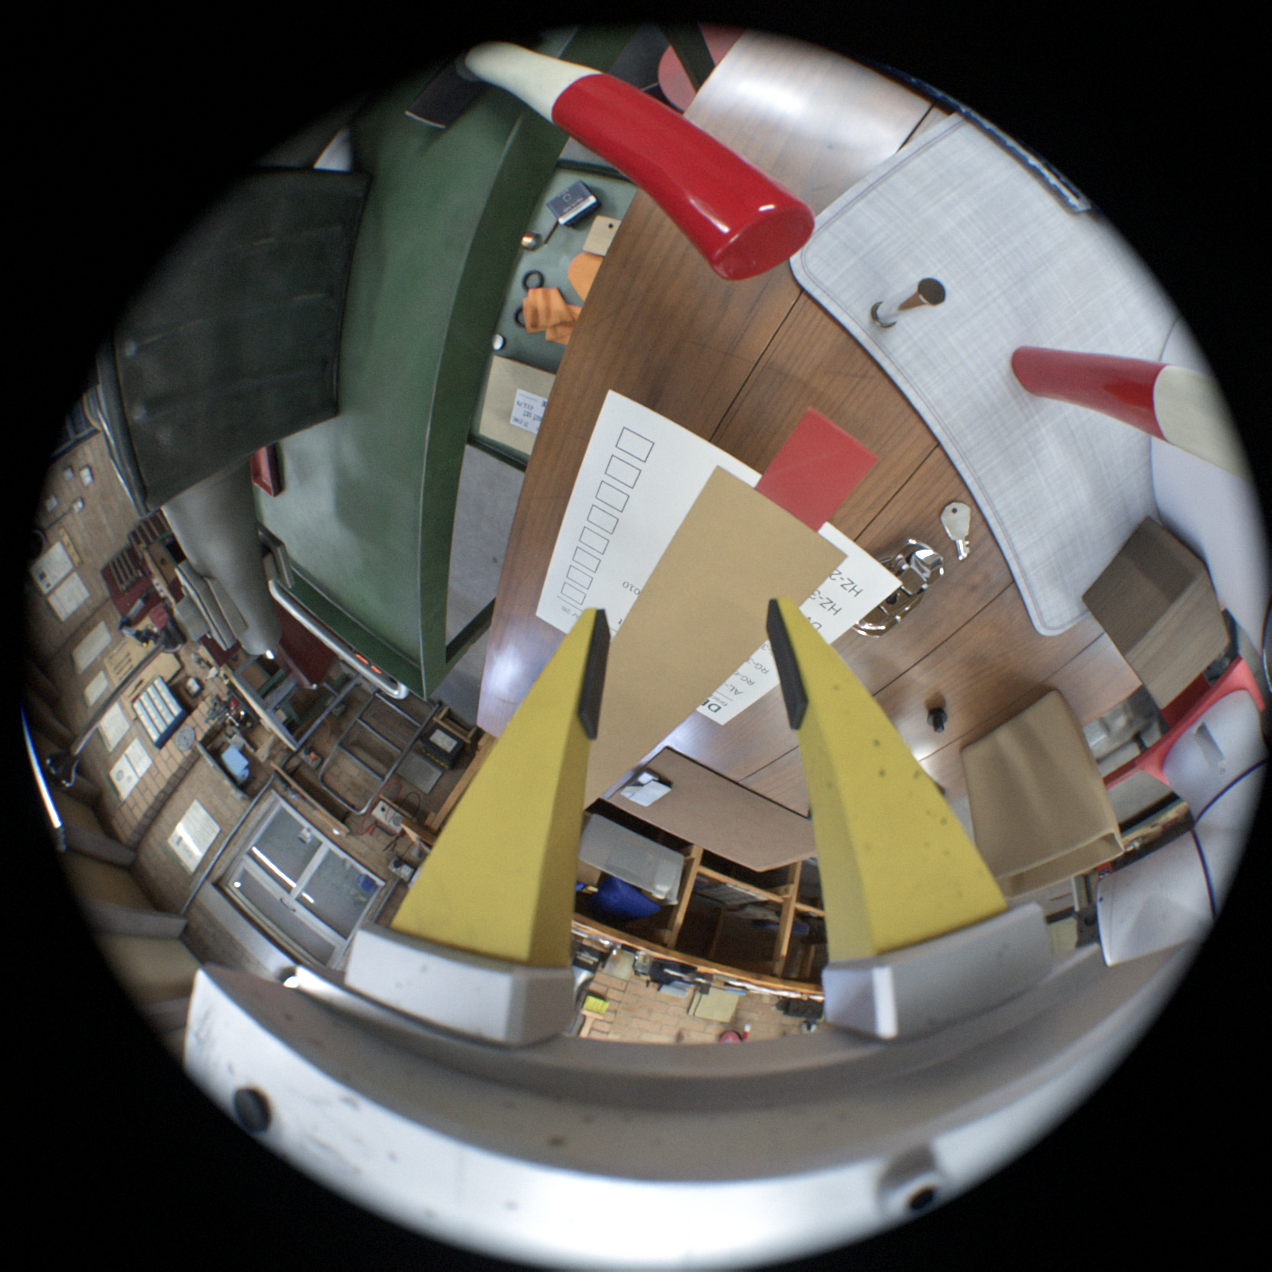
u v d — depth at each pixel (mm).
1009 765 253
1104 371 56
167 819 1052
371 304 186
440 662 477
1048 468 147
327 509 362
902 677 296
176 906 822
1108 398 62
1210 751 136
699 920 2356
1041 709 242
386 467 296
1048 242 58
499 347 739
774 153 92
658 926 2230
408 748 2142
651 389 219
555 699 74
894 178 78
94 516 838
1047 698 239
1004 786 248
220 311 89
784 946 1662
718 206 55
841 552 111
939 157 55
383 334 205
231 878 1220
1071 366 75
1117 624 140
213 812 1299
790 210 51
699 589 138
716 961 1982
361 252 152
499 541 1336
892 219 98
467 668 1980
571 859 62
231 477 199
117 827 709
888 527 226
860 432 195
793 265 139
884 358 157
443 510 299
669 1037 1732
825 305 149
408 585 398
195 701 1534
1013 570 198
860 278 131
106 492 887
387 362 222
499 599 395
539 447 269
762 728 394
